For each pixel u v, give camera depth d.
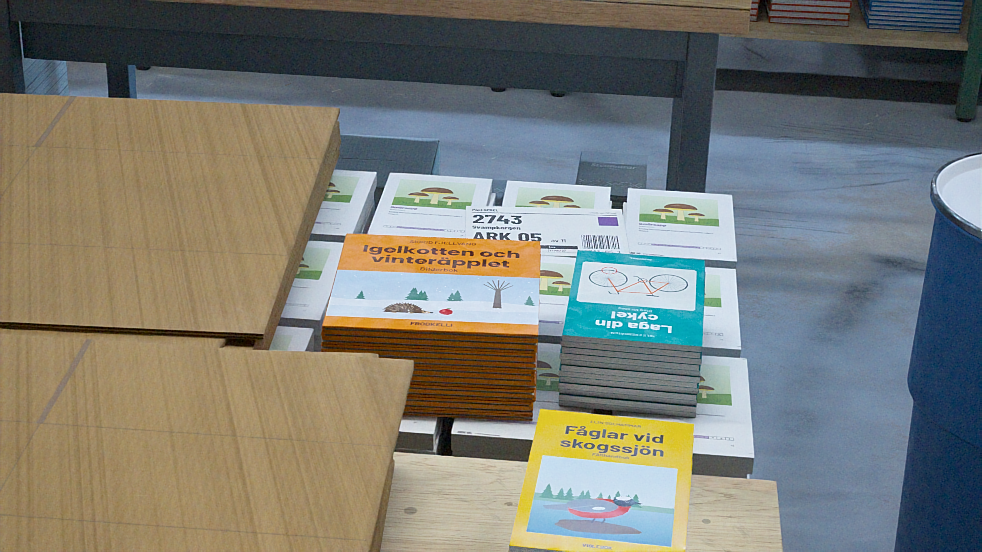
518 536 1.298
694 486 1.622
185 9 2.653
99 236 2.061
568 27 2.610
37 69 3.273
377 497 1.382
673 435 1.433
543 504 1.337
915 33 4.615
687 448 1.416
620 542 1.295
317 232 2.246
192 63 2.735
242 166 2.264
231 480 1.397
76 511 1.351
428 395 1.837
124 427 1.463
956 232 2.380
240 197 2.175
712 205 2.362
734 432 1.835
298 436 1.459
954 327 2.411
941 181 2.486
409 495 1.594
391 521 1.556
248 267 2.001
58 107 2.432
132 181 2.210
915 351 2.535
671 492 1.357
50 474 1.396
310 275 2.135
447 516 1.565
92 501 1.364
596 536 1.301
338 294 1.866
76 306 1.902
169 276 1.975
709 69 2.614
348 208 2.317
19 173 2.221
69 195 2.165
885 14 4.623
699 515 1.579
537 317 1.833
